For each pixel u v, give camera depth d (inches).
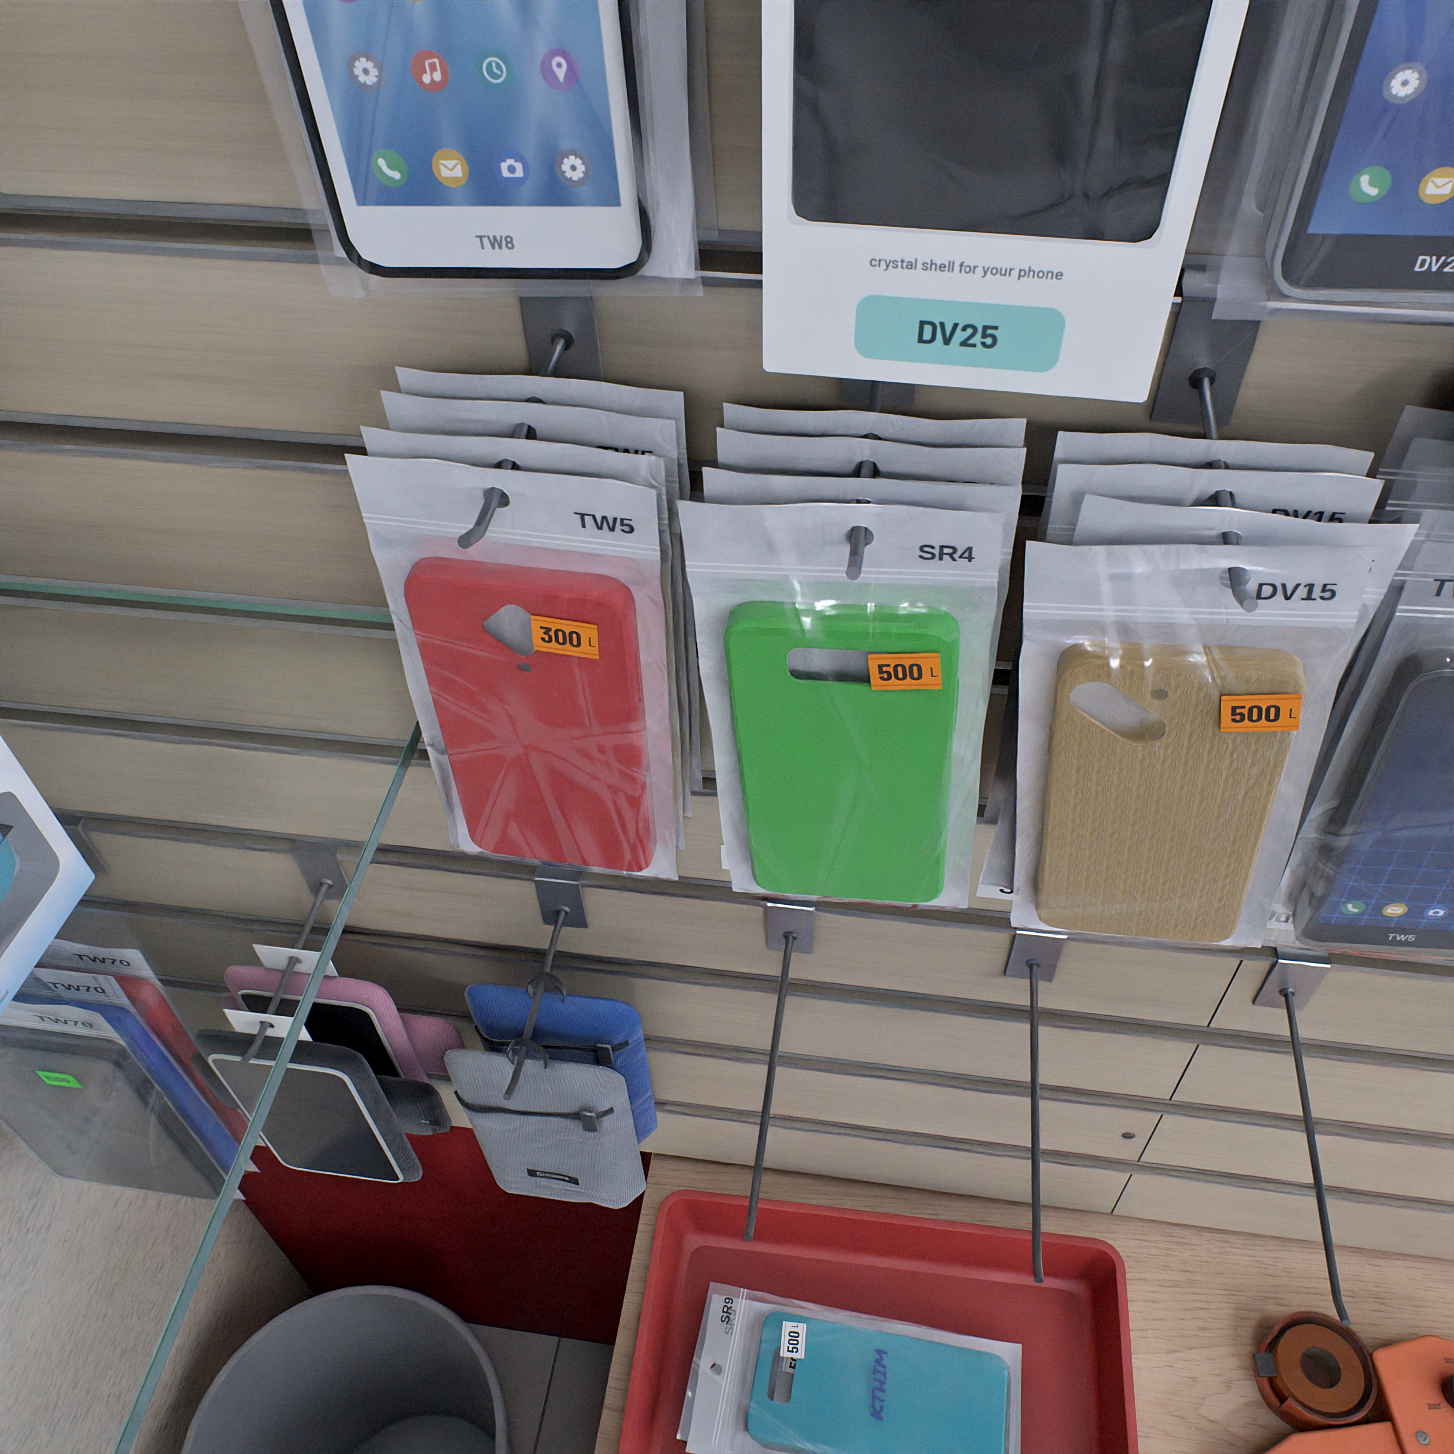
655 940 27.57
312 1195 44.97
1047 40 9.74
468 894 27.30
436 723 18.12
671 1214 34.64
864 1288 34.53
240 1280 46.89
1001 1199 36.16
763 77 10.24
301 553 20.47
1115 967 25.76
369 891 27.80
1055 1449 31.87
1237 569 13.32
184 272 16.92
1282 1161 30.84
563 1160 27.80
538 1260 46.57
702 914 26.54
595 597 15.30
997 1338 33.62
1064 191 10.56
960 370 11.86
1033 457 17.11
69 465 19.79
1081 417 16.56
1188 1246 35.18
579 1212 42.39
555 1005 26.44
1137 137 10.14
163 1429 42.35
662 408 15.56
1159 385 16.02
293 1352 44.11
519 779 18.21
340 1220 46.50
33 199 16.42
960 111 10.24
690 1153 35.60
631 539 14.77
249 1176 44.48
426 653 16.54
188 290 17.12
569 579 15.45
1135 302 11.07
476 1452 50.44
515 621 16.46
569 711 16.91
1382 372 15.49
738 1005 29.12
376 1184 43.23
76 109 15.45
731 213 15.21
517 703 16.98
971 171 10.57
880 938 26.23
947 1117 31.71
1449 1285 34.34
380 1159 29.07
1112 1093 29.55
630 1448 30.76
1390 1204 31.64
